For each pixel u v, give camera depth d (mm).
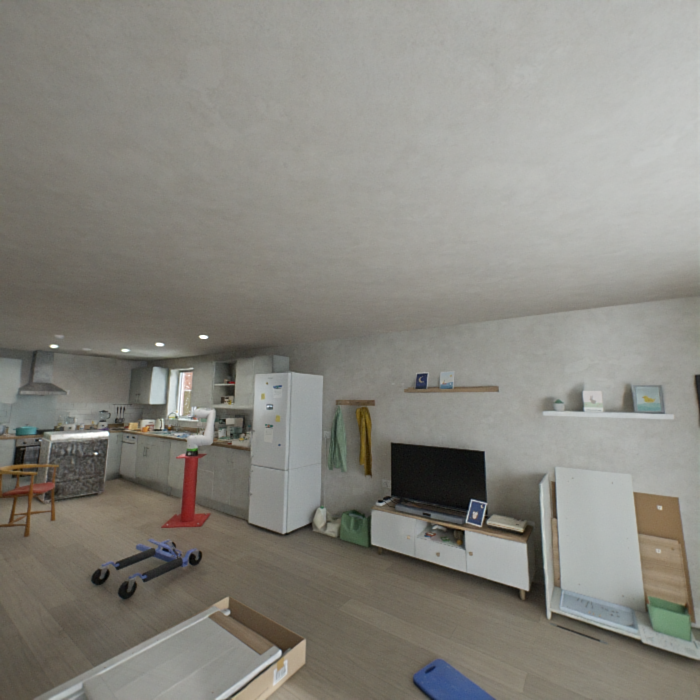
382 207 1420
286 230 1623
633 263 1958
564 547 2715
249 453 4327
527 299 2666
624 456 2666
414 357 3802
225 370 5653
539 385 3060
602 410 2676
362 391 4152
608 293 2498
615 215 1460
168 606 2506
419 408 3699
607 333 2817
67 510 4602
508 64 813
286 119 980
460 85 868
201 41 769
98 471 5380
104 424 6565
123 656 1822
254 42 770
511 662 2005
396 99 911
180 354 6247
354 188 1295
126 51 793
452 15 711
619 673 1932
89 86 883
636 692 1807
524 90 880
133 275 2243
